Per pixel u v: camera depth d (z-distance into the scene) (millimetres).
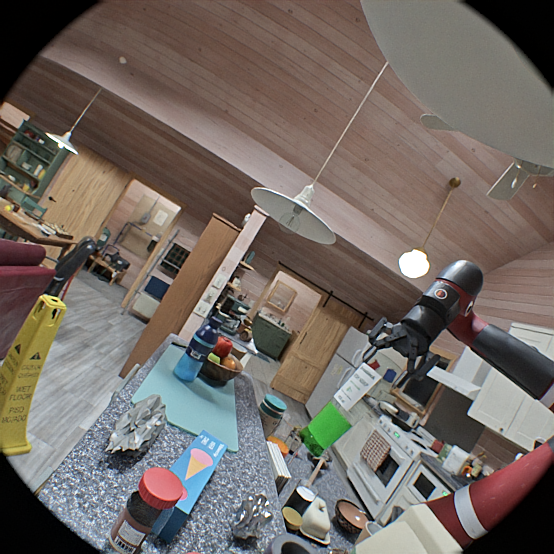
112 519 347
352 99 2791
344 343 4886
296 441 1261
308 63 2661
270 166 3621
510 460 2277
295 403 5070
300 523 676
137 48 3061
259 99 3134
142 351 2759
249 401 1073
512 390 2370
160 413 567
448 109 359
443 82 334
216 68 3000
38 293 1848
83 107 4069
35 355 1269
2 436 1174
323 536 792
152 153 4379
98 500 364
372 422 3460
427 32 289
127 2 2603
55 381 2074
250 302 5080
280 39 2566
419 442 2831
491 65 288
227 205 4714
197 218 4882
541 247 3180
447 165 2941
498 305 3387
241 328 3294
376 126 2917
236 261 2503
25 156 4198
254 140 3575
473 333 652
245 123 3437
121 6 2654
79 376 2334
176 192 4807
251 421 923
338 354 4954
